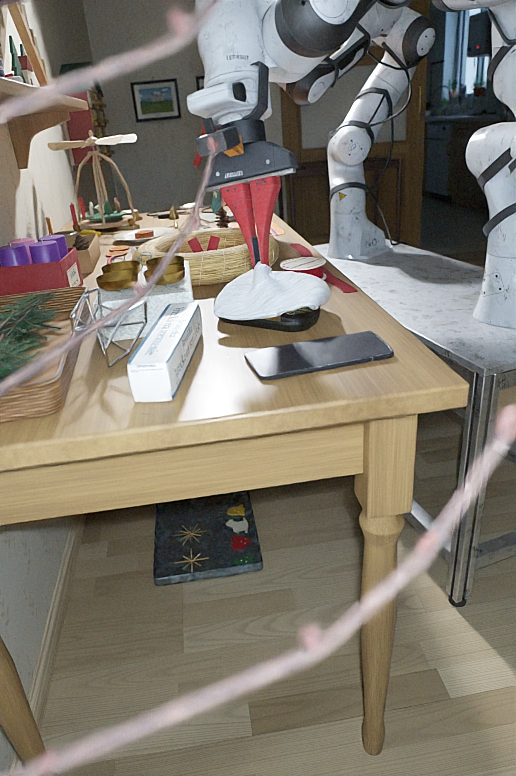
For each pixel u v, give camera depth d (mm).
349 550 1435
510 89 953
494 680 1074
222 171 769
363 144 1551
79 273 1088
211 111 705
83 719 1072
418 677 1095
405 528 1491
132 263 872
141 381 596
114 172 3498
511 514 1503
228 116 728
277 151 726
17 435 565
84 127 2125
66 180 2055
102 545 1530
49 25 2078
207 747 1005
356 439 668
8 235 1310
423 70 3423
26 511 653
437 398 588
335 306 852
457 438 1866
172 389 604
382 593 177
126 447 565
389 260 1699
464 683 1074
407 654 1145
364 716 947
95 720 1069
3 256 969
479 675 1087
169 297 776
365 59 3356
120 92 3305
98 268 1229
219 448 649
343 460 679
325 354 667
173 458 647
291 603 1294
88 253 1180
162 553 1478
